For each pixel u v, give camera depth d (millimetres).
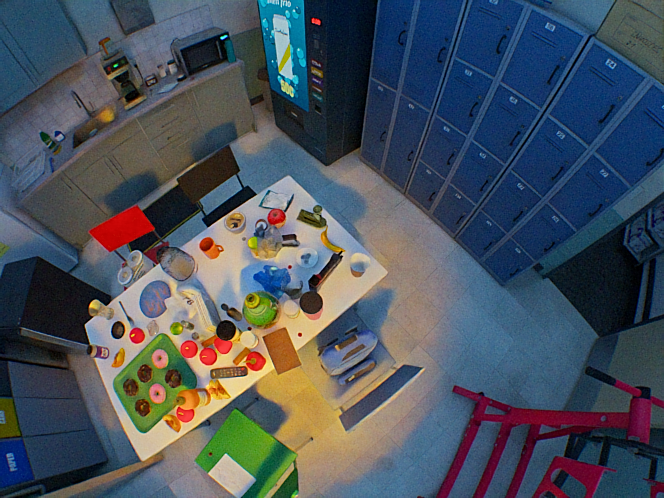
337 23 1318
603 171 870
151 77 1828
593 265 2086
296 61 1739
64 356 1495
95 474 1116
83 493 636
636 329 1279
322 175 2477
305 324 1111
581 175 986
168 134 2030
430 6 1045
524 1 699
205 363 951
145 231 1441
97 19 1185
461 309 1892
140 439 806
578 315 1835
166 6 1502
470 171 1617
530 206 1369
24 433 743
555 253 1782
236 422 1121
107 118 1775
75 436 1080
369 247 2128
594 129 809
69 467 868
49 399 1074
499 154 1356
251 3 1989
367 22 1435
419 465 1358
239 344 1057
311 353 1315
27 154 1393
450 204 1962
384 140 2117
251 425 1120
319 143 2284
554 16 649
